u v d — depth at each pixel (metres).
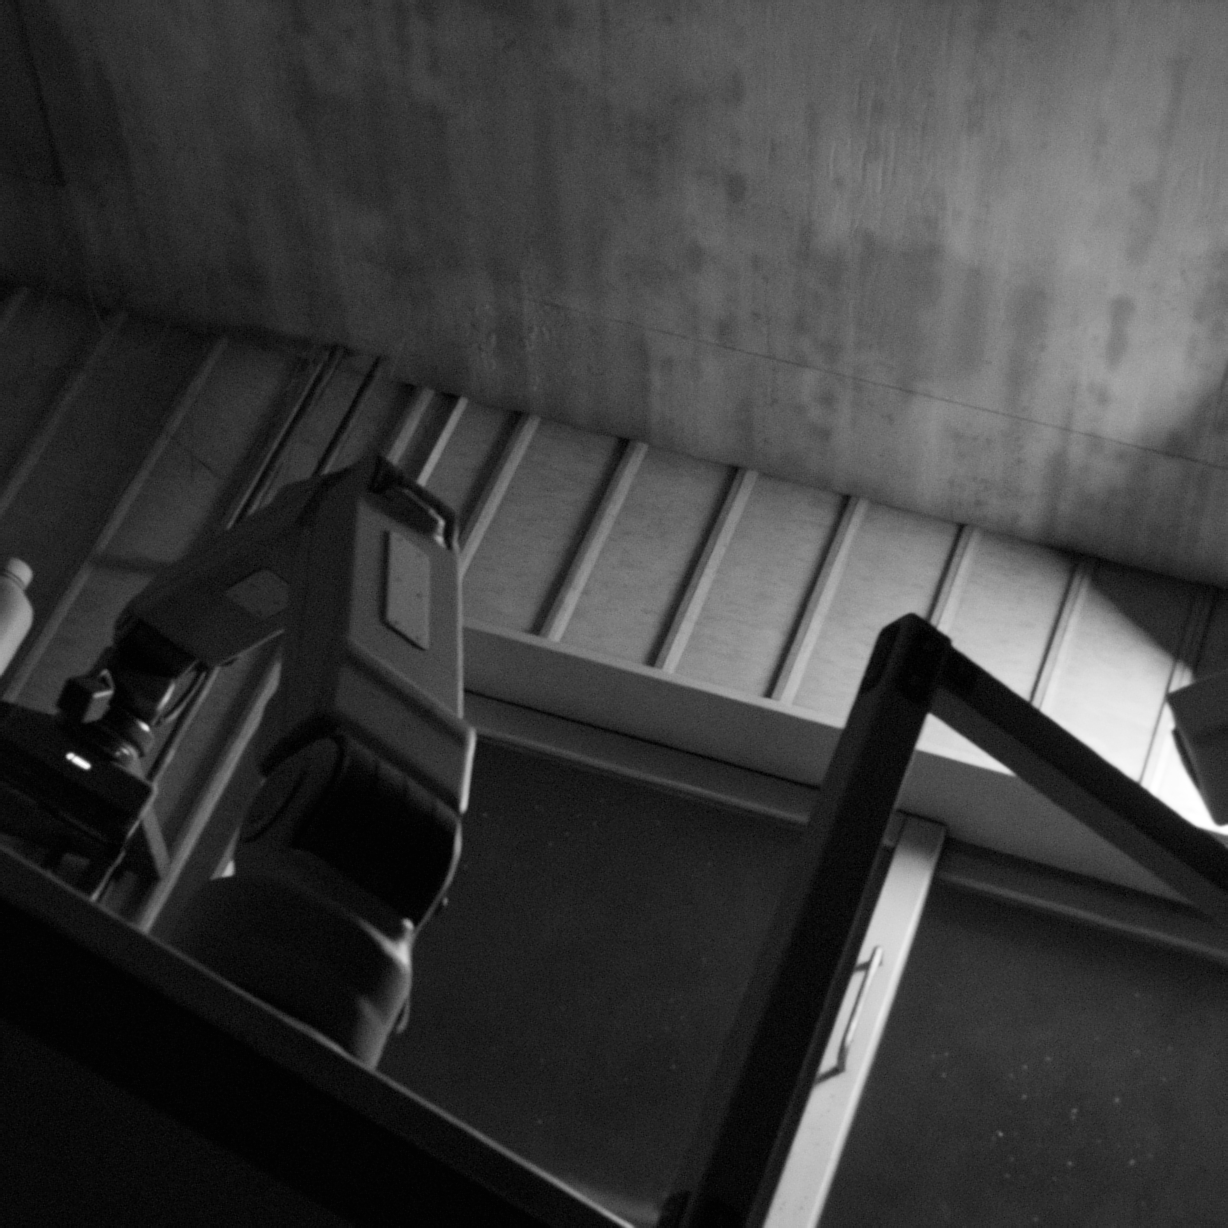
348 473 1.574
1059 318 2.480
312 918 1.214
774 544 2.757
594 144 2.510
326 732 1.309
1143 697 2.630
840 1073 2.515
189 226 2.814
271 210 2.747
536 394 2.834
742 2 2.312
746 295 2.601
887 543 2.753
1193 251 2.359
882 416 2.672
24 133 2.788
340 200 2.697
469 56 2.476
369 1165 0.926
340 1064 0.932
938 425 2.654
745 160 2.459
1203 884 1.532
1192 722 1.630
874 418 2.678
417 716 1.360
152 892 2.527
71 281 2.961
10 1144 1.081
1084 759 1.507
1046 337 2.505
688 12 2.342
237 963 1.197
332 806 1.248
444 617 1.489
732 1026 1.350
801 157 2.432
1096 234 2.382
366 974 1.220
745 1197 1.286
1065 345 2.505
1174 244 2.360
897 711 1.442
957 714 1.485
